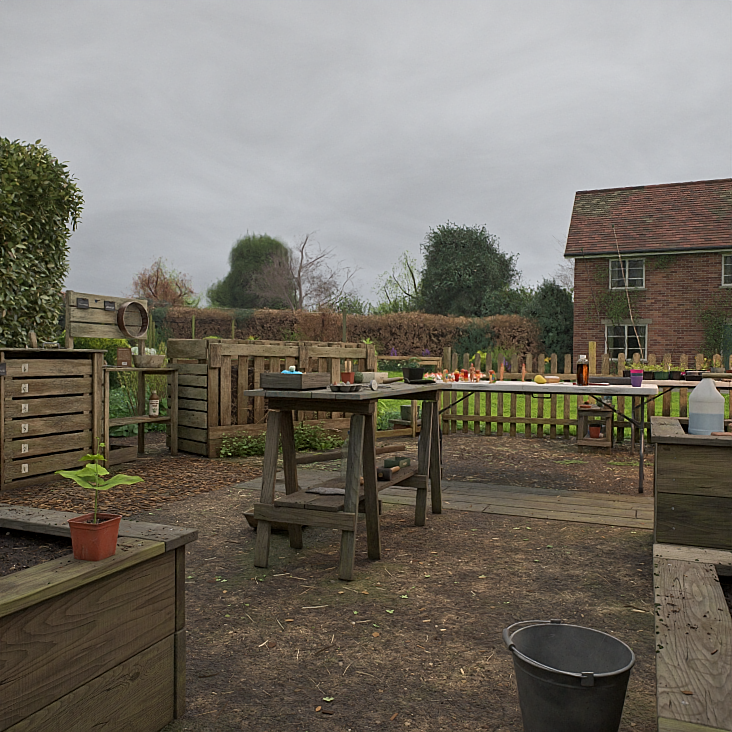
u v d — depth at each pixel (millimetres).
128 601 1550
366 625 2329
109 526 1490
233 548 3246
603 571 2940
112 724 1511
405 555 3169
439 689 1885
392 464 3813
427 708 1777
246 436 6349
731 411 7113
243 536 3471
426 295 32969
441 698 1832
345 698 1820
